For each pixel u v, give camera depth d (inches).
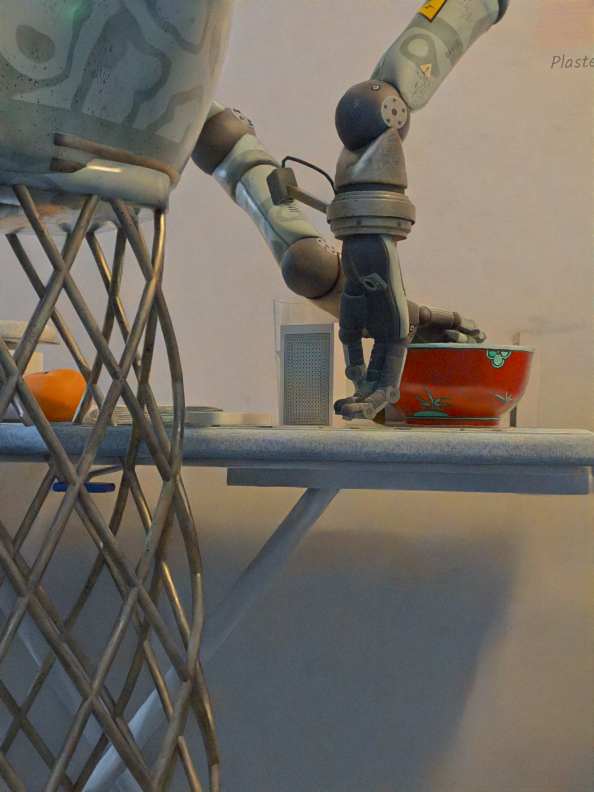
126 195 33.22
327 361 40.19
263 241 54.72
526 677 51.88
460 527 52.60
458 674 52.51
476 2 35.12
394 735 53.07
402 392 39.99
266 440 38.33
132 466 39.49
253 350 54.74
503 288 52.37
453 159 52.93
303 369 40.81
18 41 30.44
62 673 48.37
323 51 54.27
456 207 52.86
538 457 36.53
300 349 40.90
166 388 55.60
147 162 34.31
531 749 51.79
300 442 38.09
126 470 39.53
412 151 53.32
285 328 41.33
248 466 39.17
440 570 52.75
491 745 52.15
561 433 36.73
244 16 55.09
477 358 38.88
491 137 52.59
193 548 35.10
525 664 51.90
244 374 54.81
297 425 40.94
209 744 35.23
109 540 32.36
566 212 51.84
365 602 53.44
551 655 51.67
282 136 54.61
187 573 55.24
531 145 52.21
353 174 33.36
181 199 55.60
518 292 52.23
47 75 30.98
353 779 53.43
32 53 30.68
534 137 52.19
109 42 32.02
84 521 40.88
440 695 52.66
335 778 53.60
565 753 51.48
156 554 38.43
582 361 51.60
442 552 52.75
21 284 57.24
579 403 51.59
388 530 53.27
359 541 53.55
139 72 33.00
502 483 41.37
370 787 53.26
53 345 56.84
